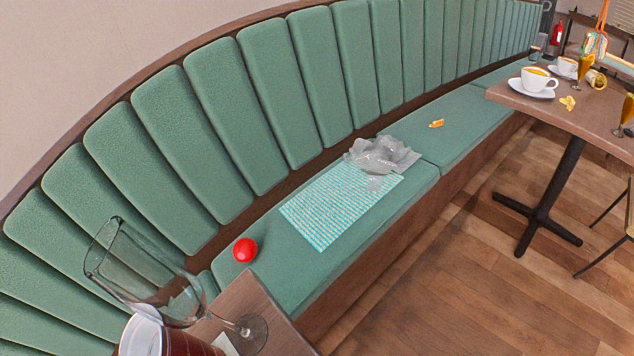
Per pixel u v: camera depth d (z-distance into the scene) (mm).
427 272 1121
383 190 791
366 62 784
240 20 398
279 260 636
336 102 789
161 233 478
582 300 1011
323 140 853
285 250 657
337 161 897
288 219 721
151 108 310
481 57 1419
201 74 379
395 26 773
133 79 250
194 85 385
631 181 872
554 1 2417
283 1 537
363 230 703
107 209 288
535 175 1534
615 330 904
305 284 596
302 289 589
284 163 754
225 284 581
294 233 693
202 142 475
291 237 684
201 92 407
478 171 1543
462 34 1115
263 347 241
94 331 272
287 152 741
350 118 891
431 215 1166
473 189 1443
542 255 1167
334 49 652
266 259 637
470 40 1201
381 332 953
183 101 376
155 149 372
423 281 1094
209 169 529
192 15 339
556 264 1134
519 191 1439
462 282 1090
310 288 597
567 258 1153
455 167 1105
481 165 1425
